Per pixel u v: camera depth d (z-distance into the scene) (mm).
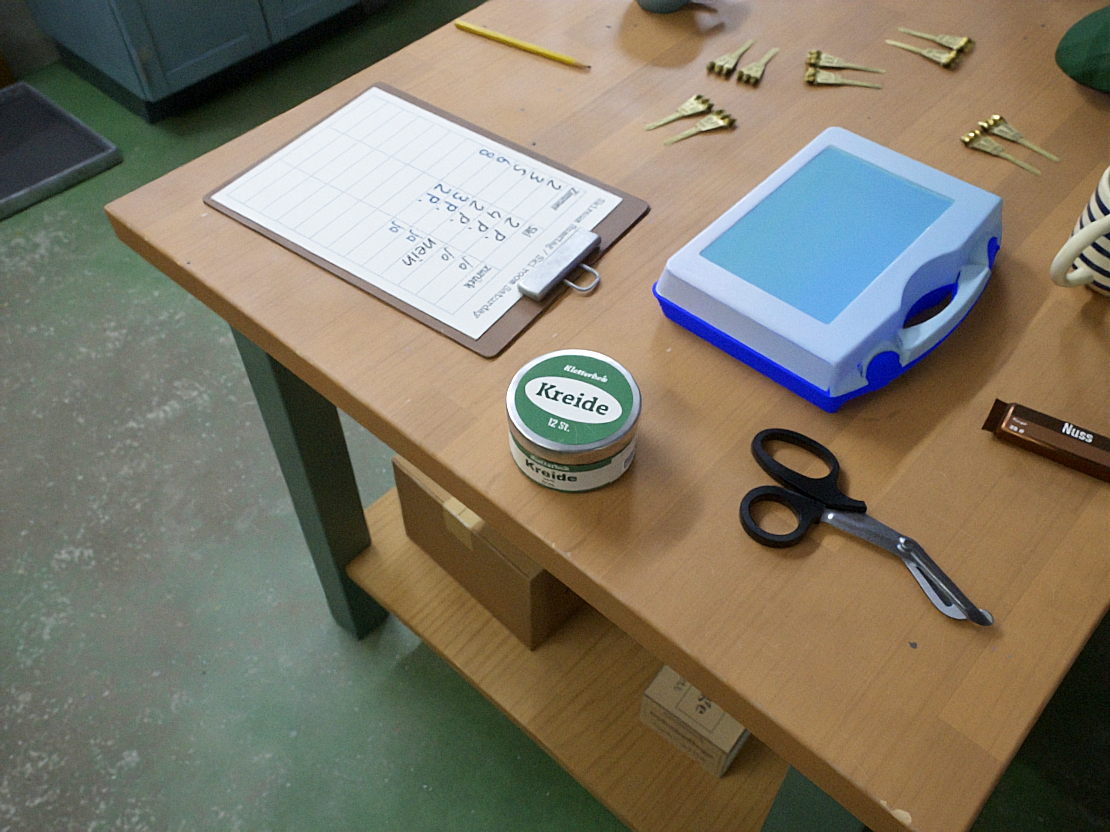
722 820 1115
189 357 1805
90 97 2294
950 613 636
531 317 802
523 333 795
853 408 747
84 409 1729
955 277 796
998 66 1028
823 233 795
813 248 784
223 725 1381
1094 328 799
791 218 807
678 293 776
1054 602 648
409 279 828
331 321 802
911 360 745
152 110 2216
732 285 757
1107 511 691
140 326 1853
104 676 1427
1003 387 761
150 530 1576
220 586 1514
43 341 1827
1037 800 1327
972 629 635
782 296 750
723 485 702
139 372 1782
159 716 1390
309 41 2428
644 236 869
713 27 1079
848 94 1001
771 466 702
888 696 606
